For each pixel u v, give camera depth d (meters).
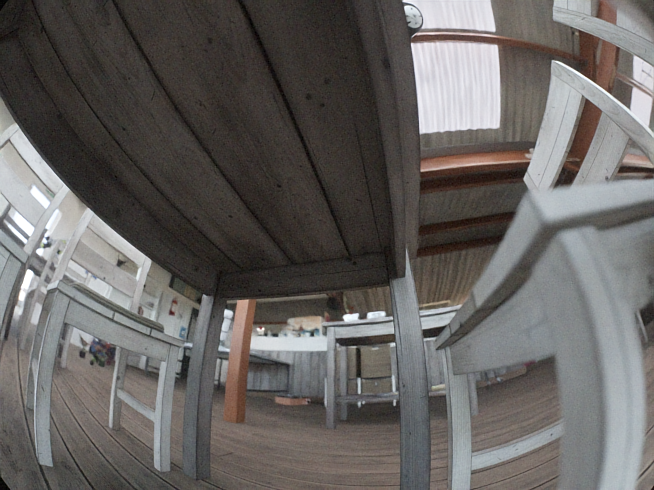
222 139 0.344
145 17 0.135
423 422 0.350
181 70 0.228
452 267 4.725
